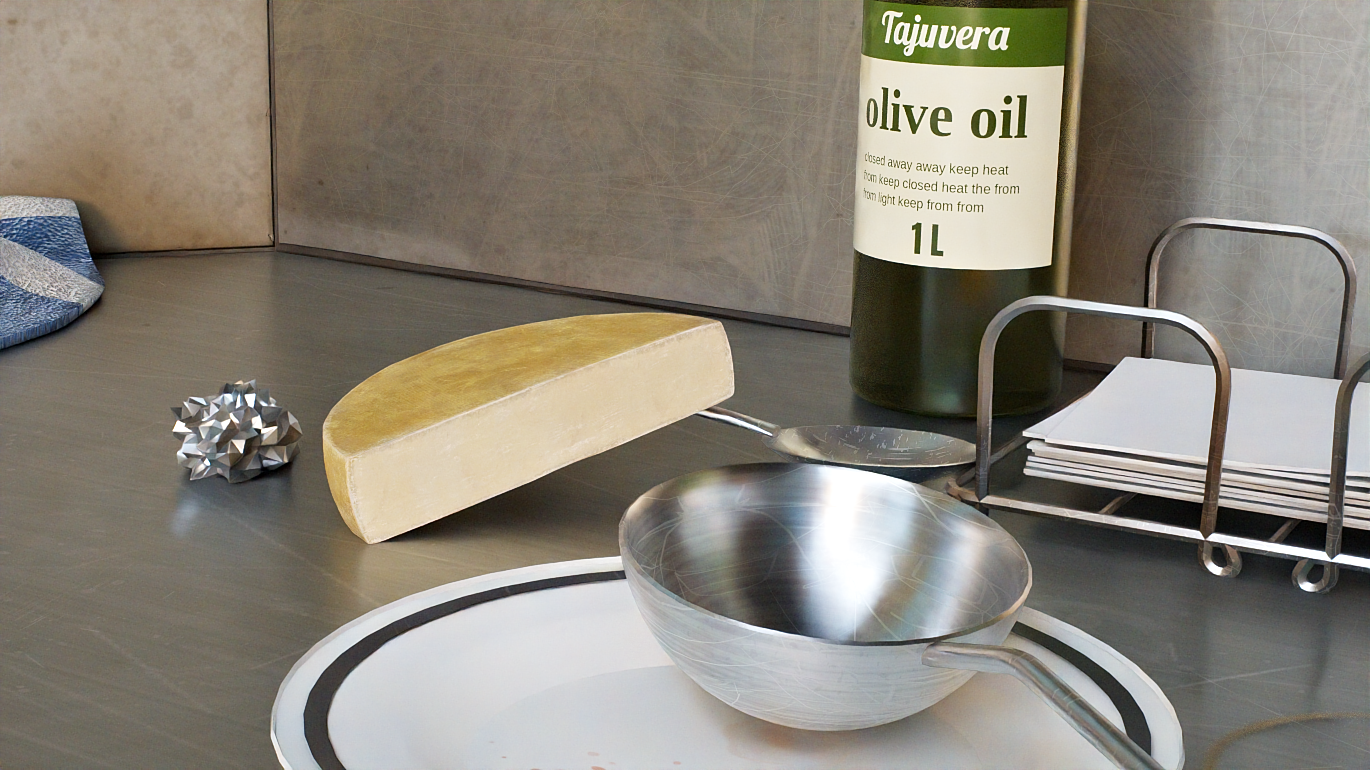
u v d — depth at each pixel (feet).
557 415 2.186
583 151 3.213
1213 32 2.694
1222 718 1.717
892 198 2.550
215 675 1.755
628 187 3.184
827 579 1.756
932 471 2.230
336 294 3.219
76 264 3.241
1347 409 1.969
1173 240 2.773
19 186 3.388
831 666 1.493
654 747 1.594
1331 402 2.342
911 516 1.748
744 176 3.079
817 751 1.594
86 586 1.954
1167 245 2.778
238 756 1.602
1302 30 2.638
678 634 1.540
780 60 3.013
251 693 1.720
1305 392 2.384
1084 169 2.815
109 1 3.373
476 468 2.142
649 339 2.253
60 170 3.405
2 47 3.331
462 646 1.688
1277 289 2.716
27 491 2.229
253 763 1.591
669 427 2.531
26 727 1.646
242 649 1.812
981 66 2.472
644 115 3.146
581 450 2.211
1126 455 2.161
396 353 2.861
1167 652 1.856
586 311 3.145
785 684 1.512
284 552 2.058
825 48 2.974
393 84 3.371
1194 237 2.758
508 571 1.818
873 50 2.549
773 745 1.603
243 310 3.096
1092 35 2.775
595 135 3.196
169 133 3.454
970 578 1.697
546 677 1.703
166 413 2.539
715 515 1.743
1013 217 2.520
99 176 3.429
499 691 1.665
